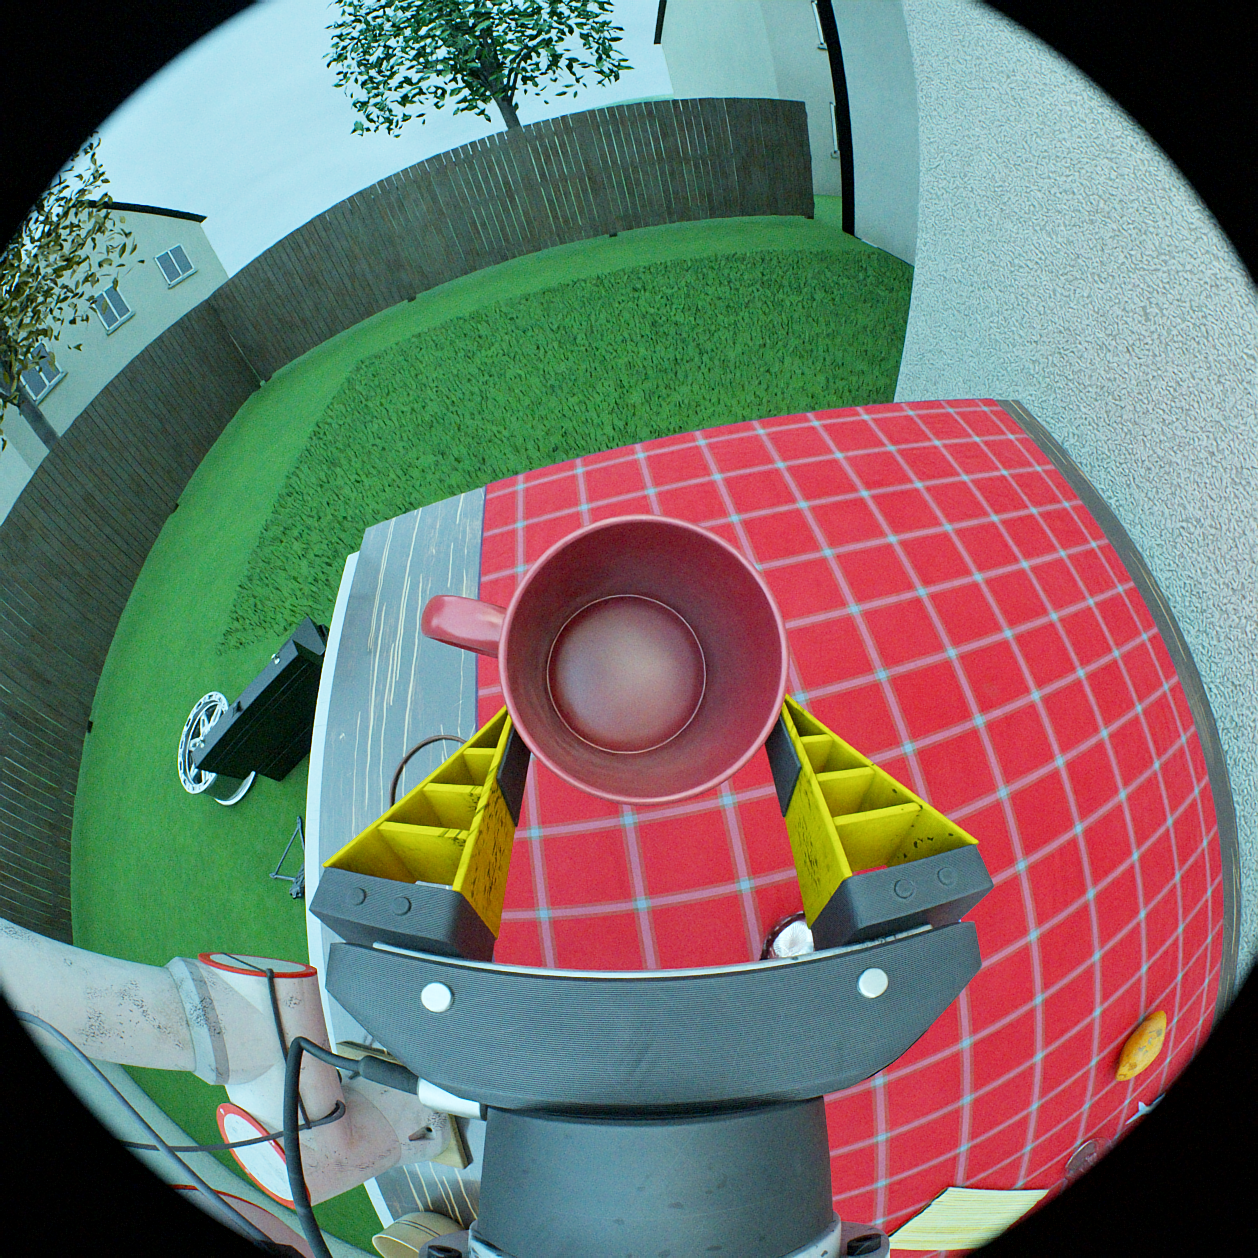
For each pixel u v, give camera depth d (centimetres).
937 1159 13.0
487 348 288.6
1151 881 20.2
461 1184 20.0
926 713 40.2
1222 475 19.1
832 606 48.6
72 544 194.1
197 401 356.4
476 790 10.8
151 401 280.4
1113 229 18.5
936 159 46.7
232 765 113.6
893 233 285.5
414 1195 17.9
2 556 106.0
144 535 291.2
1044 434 55.8
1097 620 38.4
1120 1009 13.2
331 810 47.5
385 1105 22.1
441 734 50.2
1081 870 26.0
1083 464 53.2
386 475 226.4
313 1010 22.2
